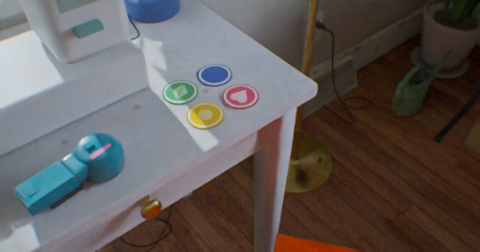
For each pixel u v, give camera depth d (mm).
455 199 1468
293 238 853
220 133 649
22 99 588
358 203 1459
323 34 1648
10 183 587
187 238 1372
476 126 1545
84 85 629
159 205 644
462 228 1391
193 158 618
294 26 1506
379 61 1993
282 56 1562
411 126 1705
